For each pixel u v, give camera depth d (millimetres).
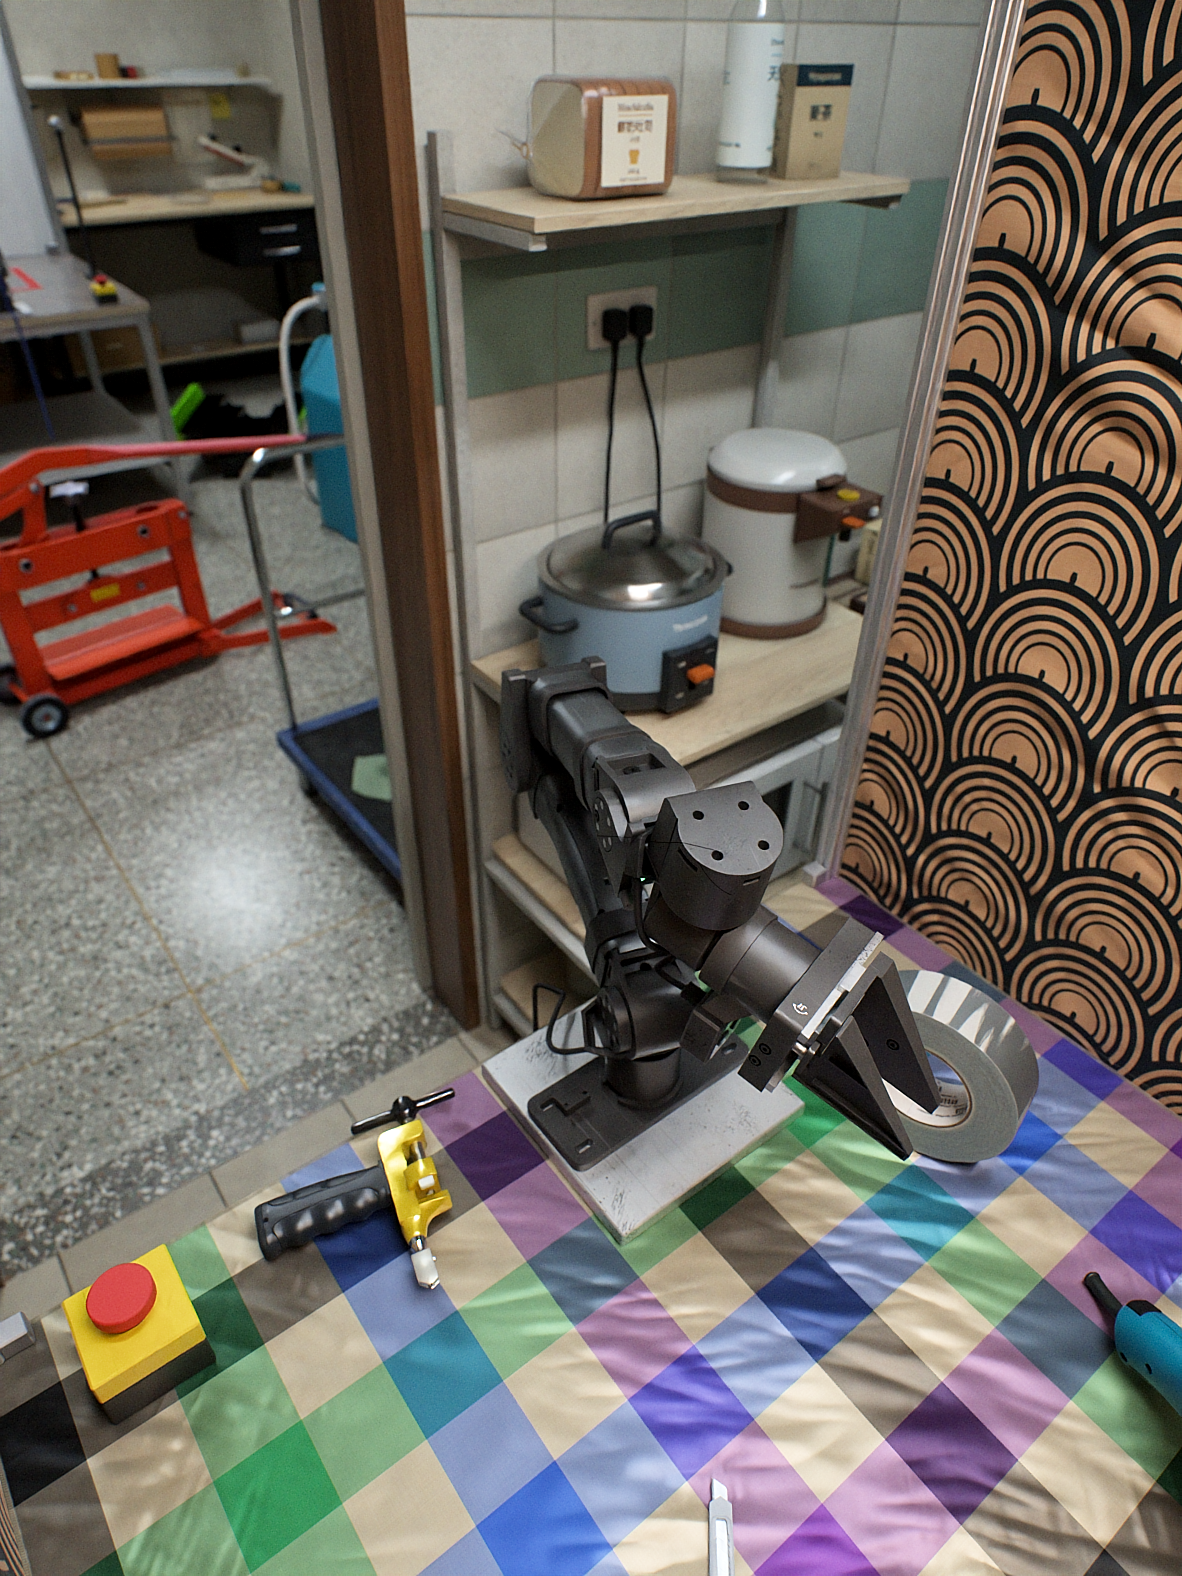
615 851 660
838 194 1251
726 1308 719
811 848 1622
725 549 1521
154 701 2972
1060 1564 602
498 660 1511
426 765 1677
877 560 871
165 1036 1998
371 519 1483
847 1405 670
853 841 1051
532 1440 651
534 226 1033
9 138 4054
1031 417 738
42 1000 2067
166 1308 661
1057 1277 740
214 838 2481
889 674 932
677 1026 742
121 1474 633
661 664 1339
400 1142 789
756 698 1435
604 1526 614
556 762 869
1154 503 690
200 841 2471
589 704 798
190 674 3096
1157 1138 834
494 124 1179
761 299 1552
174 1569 595
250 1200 781
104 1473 633
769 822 577
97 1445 646
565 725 775
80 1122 1841
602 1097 828
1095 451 710
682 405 1561
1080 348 693
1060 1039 914
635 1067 793
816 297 1619
